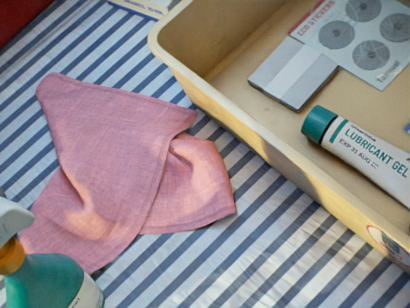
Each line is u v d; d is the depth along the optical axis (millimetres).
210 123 822
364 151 737
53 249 774
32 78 903
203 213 766
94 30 918
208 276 741
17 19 919
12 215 566
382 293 698
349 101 795
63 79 885
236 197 774
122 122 826
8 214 561
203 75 841
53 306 661
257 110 813
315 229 740
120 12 922
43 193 794
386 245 667
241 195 774
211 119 824
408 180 730
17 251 591
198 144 774
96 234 776
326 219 743
